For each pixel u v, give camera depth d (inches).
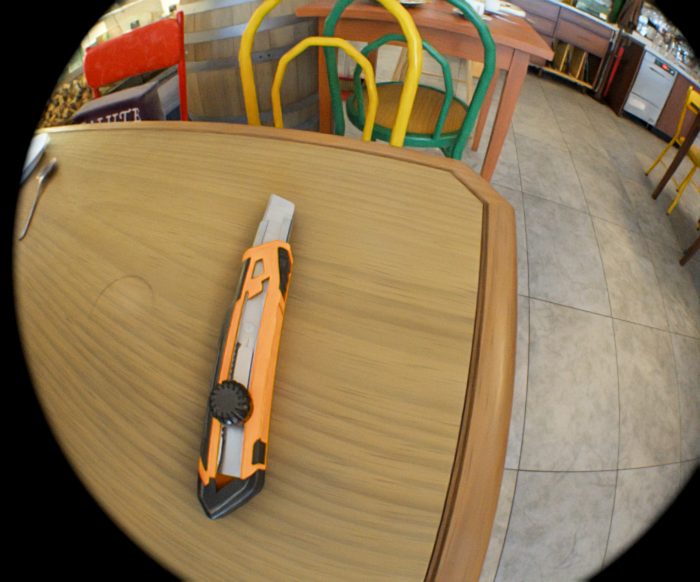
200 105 40.25
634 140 88.63
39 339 5.03
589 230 54.24
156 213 8.08
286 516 4.24
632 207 61.66
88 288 6.30
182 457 4.53
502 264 7.95
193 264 7.16
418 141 32.94
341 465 4.95
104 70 23.30
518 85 31.90
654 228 58.25
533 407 34.34
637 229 56.87
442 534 4.30
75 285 6.27
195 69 35.31
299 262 7.47
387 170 9.76
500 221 8.87
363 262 7.62
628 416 32.95
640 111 94.74
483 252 8.23
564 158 69.16
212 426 4.58
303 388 5.76
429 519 4.42
